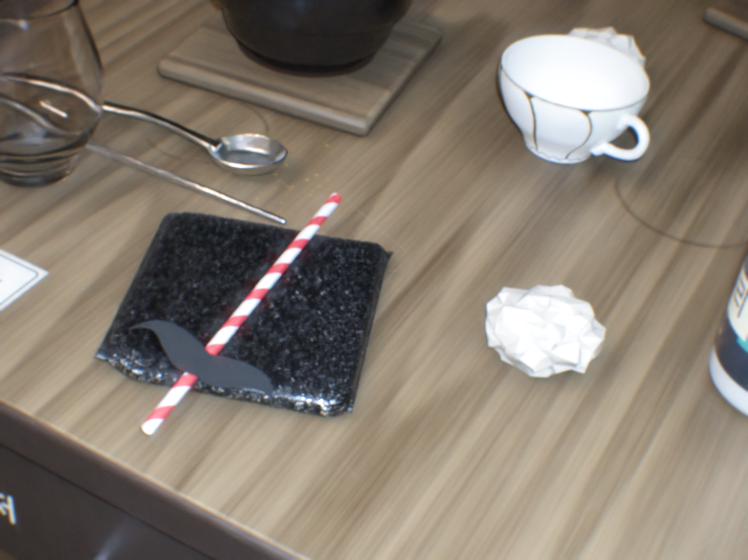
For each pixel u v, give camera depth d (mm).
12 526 652
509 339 625
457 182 768
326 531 542
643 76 787
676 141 836
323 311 639
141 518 571
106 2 906
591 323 631
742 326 607
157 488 554
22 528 647
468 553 540
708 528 566
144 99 806
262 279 646
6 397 584
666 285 708
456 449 589
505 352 632
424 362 635
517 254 716
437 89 856
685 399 633
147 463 561
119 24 882
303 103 798
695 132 848
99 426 576
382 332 650
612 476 586
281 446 579
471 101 848
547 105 747
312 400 590
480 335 656
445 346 646
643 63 880
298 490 559
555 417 613
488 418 608
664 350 662
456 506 561
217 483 557
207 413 590
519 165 791
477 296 682
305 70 824
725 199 786
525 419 610
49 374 599
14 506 639
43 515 628
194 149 766
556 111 747
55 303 640
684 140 838
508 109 782
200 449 572
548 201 762
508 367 639
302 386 596
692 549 555
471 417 607
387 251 705
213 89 815
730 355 620
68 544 631
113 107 772
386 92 818
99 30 872
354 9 772
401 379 623
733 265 730
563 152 784
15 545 662
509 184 772
